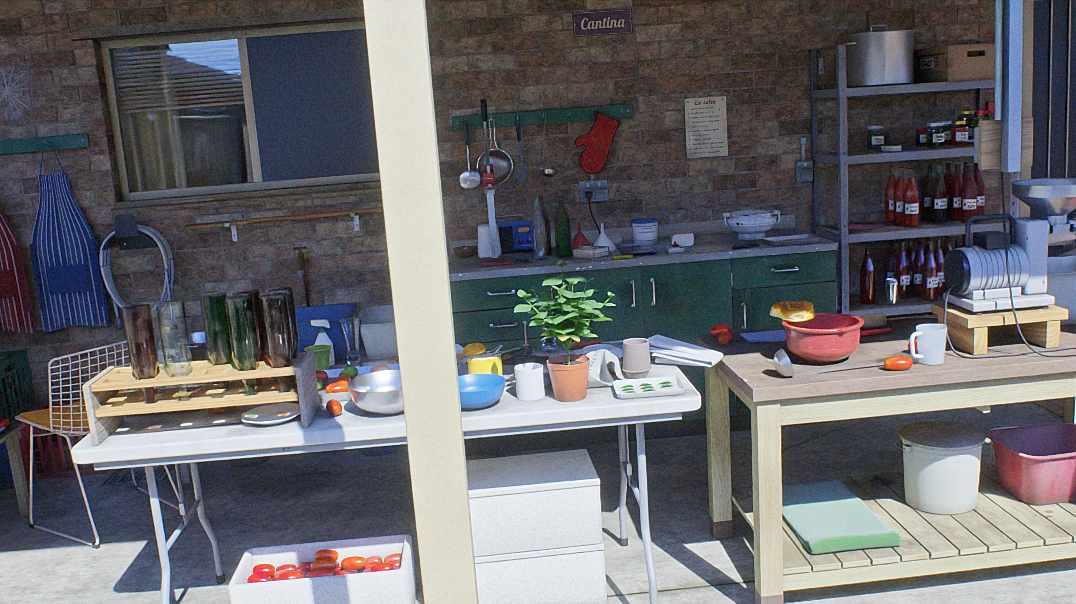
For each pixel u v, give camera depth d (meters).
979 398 2.865
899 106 4.946
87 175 4.740
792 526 3.177
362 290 4.943
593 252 4.450
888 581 3.129
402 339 1.545
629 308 4.441
